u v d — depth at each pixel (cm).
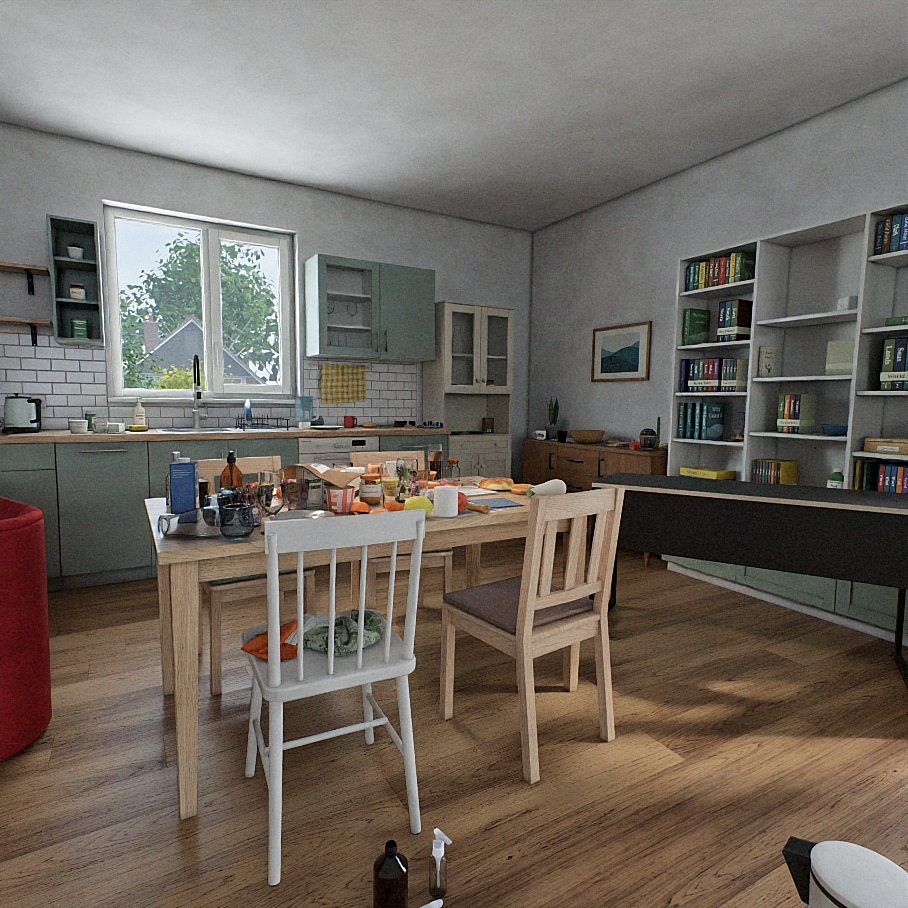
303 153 379.6
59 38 266.1
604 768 179.5
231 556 157.5
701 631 286.8
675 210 408.3
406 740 152.5
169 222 406.7
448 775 175.1
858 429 289.4
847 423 314.5
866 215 278.3
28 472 319.5
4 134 350.0
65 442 328.2
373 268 435.4
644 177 413.6
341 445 407.0
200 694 221.2
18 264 341.7
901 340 272.4
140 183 385.7
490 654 257.1
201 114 331.1
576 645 224.0
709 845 150.1
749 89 299.2
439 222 497.6
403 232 481.7
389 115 327.4
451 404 515.3
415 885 136.4
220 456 367.8
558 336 520.0
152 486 350.0
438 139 356.2
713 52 268.1
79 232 368.1
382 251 473.9
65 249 367.4
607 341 467.2
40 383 367.4
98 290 353.4
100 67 287.7
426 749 187.7
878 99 301.8
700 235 391.7
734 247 337.4
